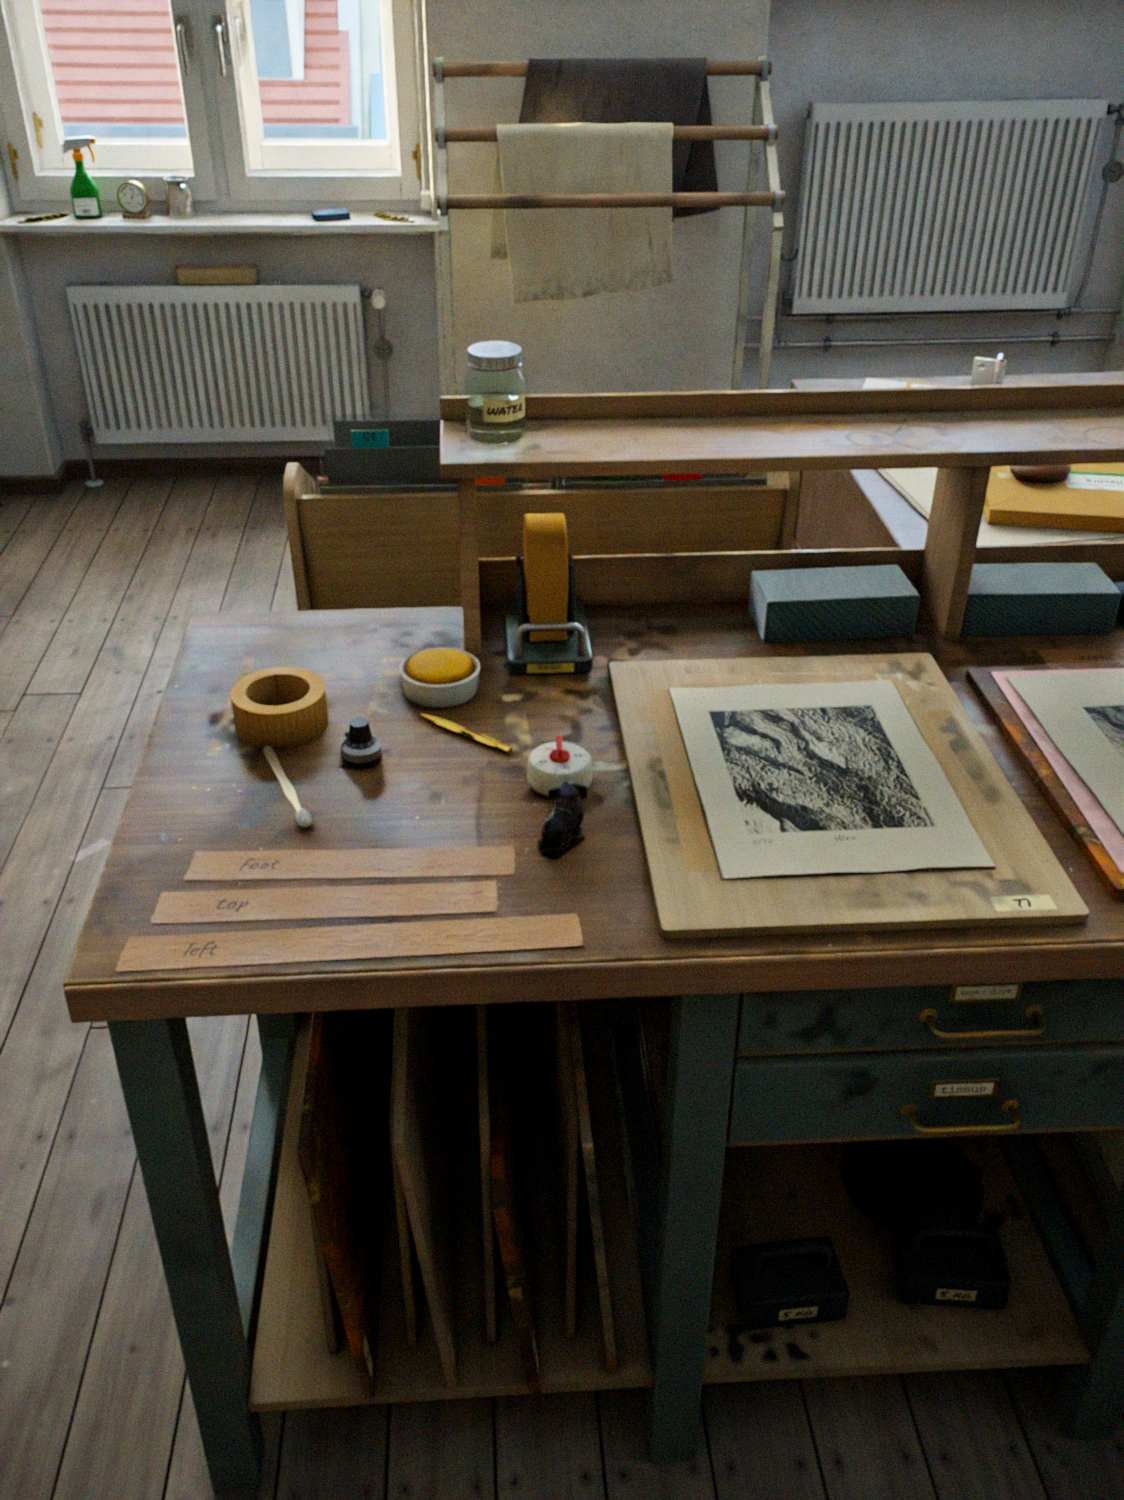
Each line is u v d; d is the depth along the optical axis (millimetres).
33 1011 2516
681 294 4369
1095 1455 1831
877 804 1491
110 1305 2008
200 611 3861
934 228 4349
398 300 4456
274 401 4501
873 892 1366
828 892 1365
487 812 1498
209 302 4319
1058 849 1448
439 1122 1843
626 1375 1733
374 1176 1882
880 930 1334
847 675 1733
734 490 2147
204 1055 2424
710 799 1493
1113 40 4195
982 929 1338
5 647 3677
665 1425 1769
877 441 1706
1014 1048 1456
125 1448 1831
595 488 2141
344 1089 1721
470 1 3894
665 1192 1555
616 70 3833
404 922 1341
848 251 4368
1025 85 4243
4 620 3807
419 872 1407
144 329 4358
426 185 4277
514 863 1419
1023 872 1395
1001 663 1785
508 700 1700
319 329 4386
